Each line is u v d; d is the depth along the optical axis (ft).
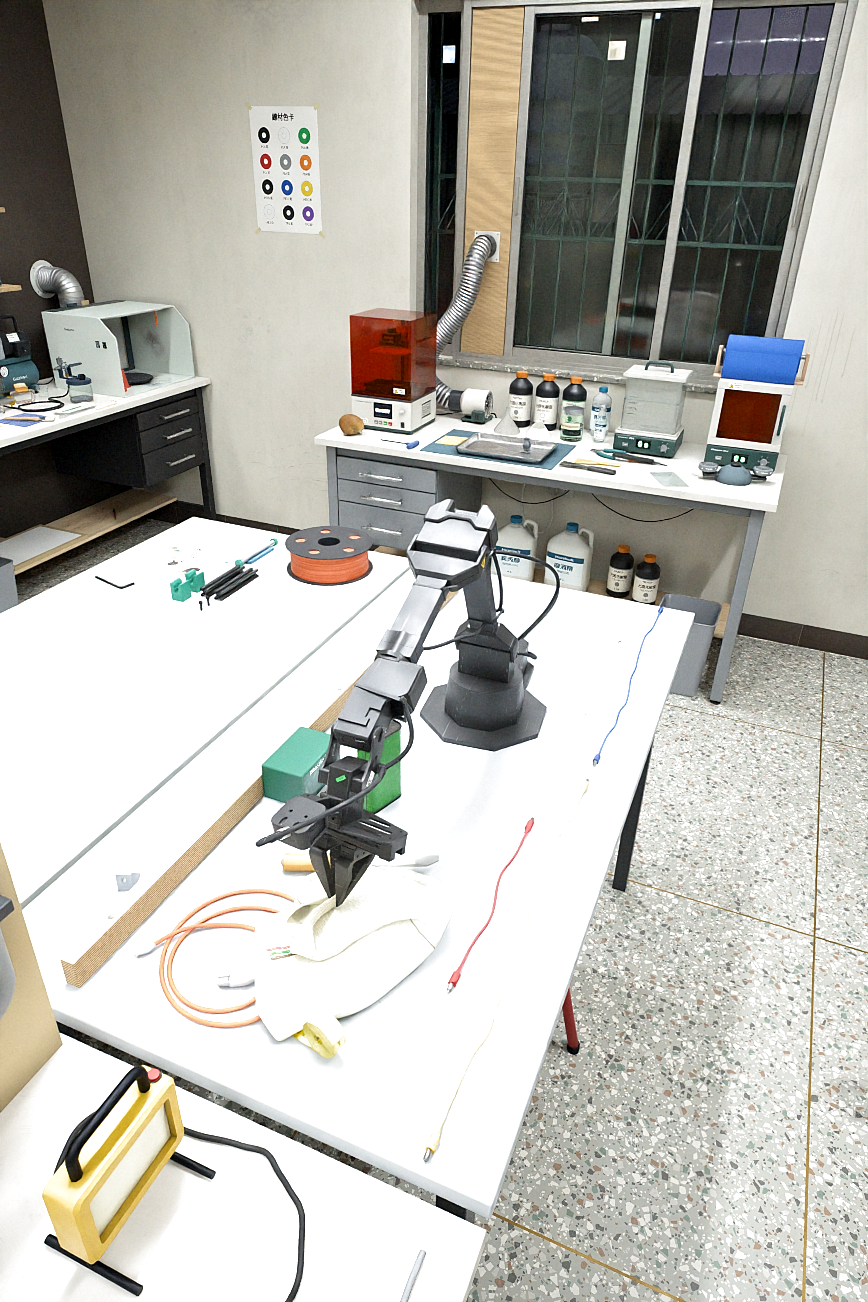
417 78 9.769
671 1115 5.361
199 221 11.441
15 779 4.106
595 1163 5.087
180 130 10.971
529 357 10.636
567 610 5.880
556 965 3.215
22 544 11.596
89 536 12.039
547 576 10.804
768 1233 4.781
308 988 2.960
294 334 11.648
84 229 12.196
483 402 10.539
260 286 11.522
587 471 9.050
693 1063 5.680
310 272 11.150
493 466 9.232
